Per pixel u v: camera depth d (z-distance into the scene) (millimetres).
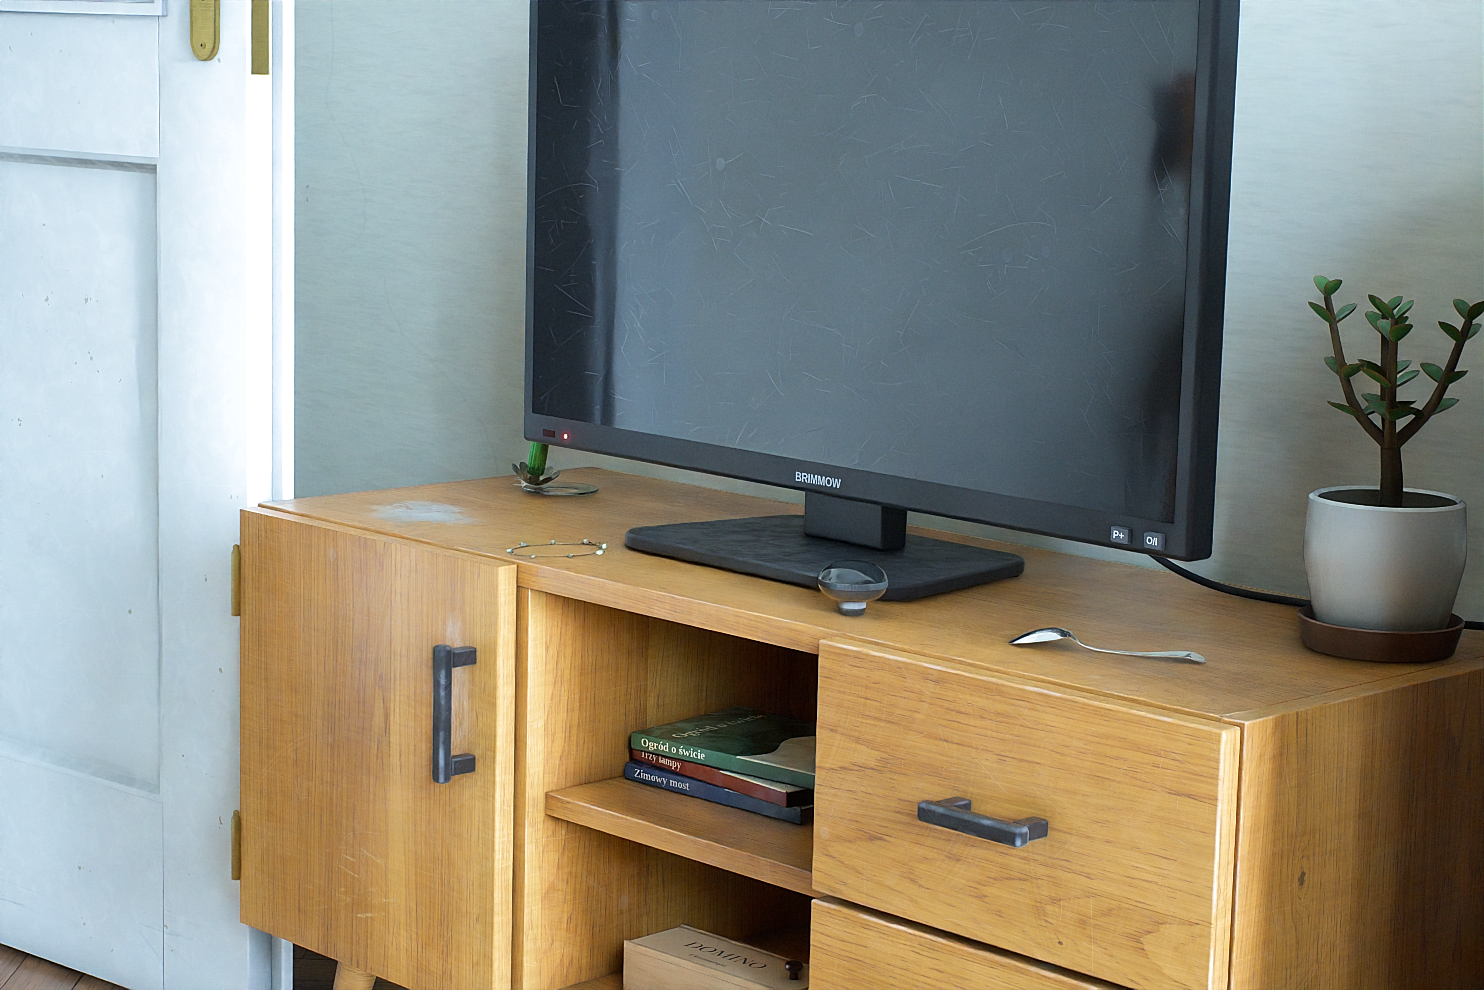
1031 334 2162
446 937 2410
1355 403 2056
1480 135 2150
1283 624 2157
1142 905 1892
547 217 2546
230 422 2702
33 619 2950
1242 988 1880
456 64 2963
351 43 3081
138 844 2854
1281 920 1900
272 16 2652
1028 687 1944
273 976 2789
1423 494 2099
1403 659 2031
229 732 2748
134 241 2787
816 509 2381
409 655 2411
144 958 2867
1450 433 2190
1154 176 2068
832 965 2097
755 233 2362
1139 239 2082
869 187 2267
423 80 3003
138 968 2874
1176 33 2043
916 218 2234
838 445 2316
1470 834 2045
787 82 2321
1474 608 2189
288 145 2663
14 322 2920
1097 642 2076
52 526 2915
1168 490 2083
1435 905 2026
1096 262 2112
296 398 3207
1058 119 2126
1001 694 1960
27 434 2925
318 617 2495
